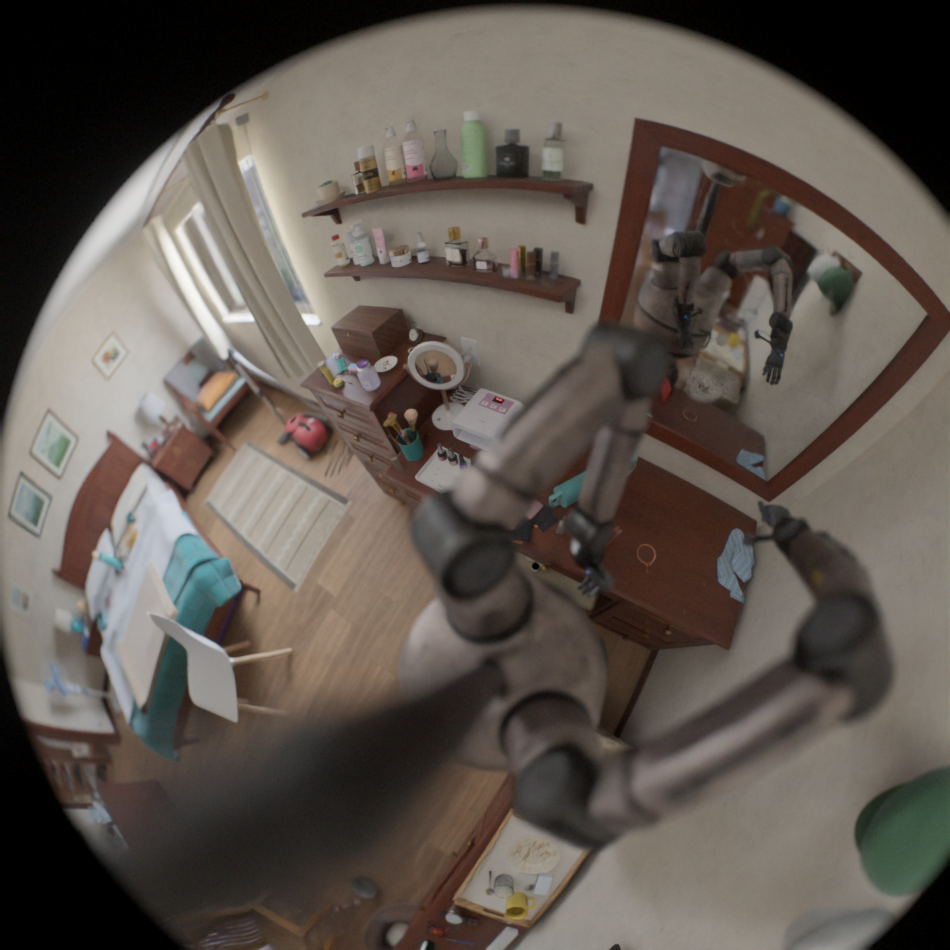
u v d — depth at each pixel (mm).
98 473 921
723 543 969
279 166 328
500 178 372
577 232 502
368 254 659
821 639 180
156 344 1066
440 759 88
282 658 1487
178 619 1006
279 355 1150
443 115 252
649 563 939
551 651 482
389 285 847
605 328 334
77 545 783
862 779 211
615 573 931
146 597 986
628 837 726
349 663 1506
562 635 491
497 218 528
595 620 1454
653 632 1155
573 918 557
